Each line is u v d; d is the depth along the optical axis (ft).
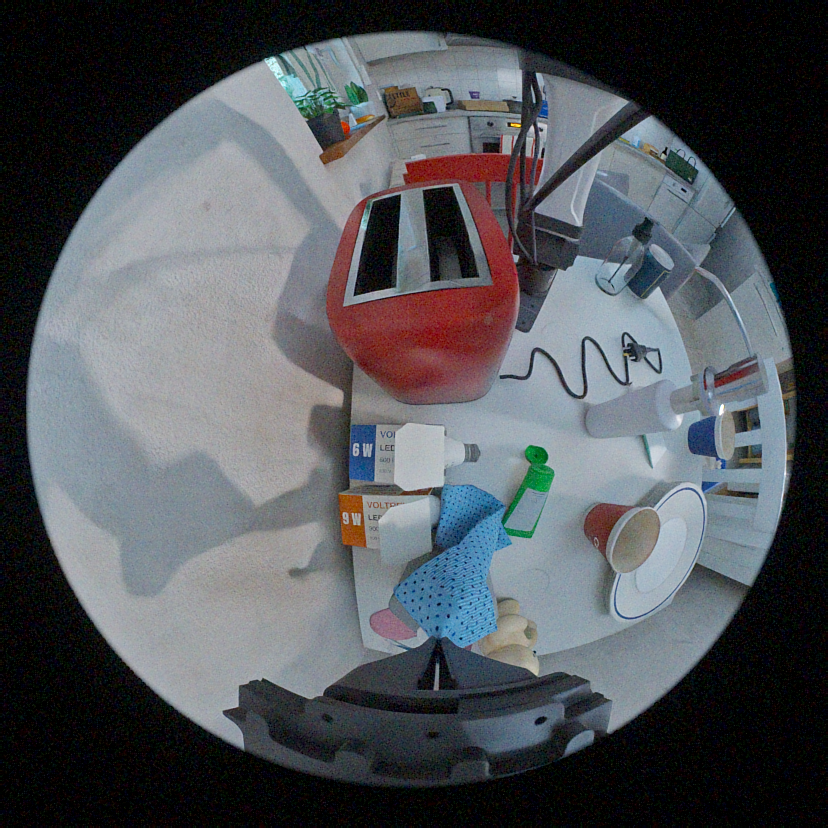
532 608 0.673
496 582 0.754
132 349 0.183
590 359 0.830
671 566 0.385
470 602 0.299
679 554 0.383
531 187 0.327
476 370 0.544
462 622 0.258
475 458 0.815
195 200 0.192
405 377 0.590
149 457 0.228
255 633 0.322
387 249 0.694
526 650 0.396
